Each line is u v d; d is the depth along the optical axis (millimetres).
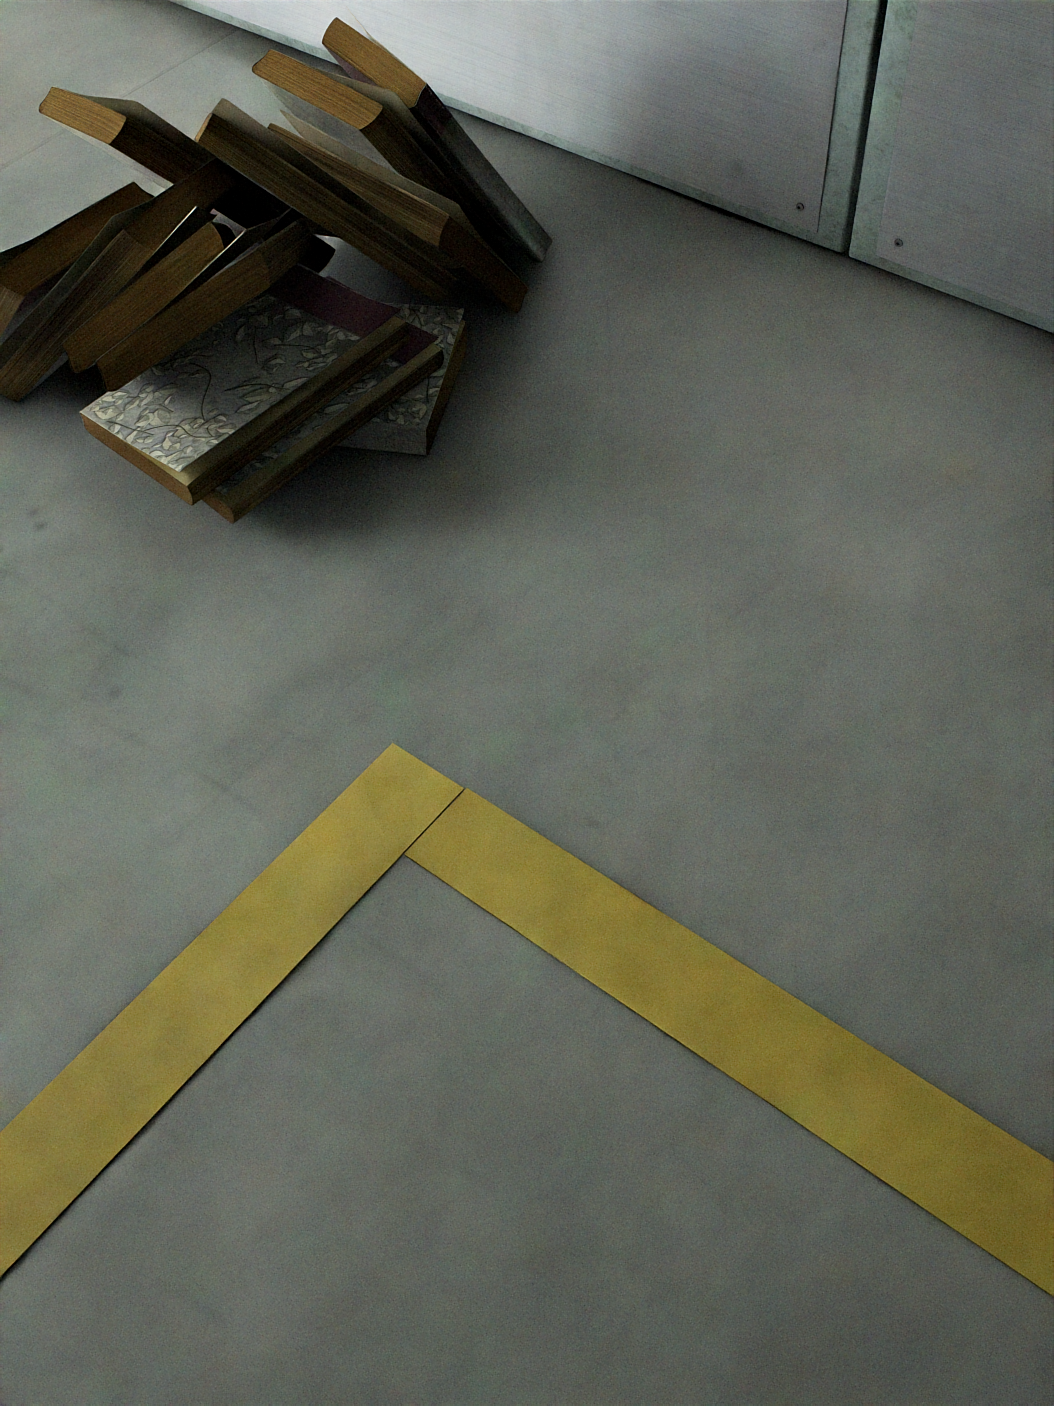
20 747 724
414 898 656
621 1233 557
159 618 775
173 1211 571
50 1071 612
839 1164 570
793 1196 563
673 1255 551
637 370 885
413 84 823
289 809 691
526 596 771
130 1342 541
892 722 705
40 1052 618
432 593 776
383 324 816
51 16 1221
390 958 638
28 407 893
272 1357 535
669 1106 588
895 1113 580
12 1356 540
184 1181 579
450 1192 570
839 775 687
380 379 821
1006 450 823
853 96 849
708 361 887
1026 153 802
